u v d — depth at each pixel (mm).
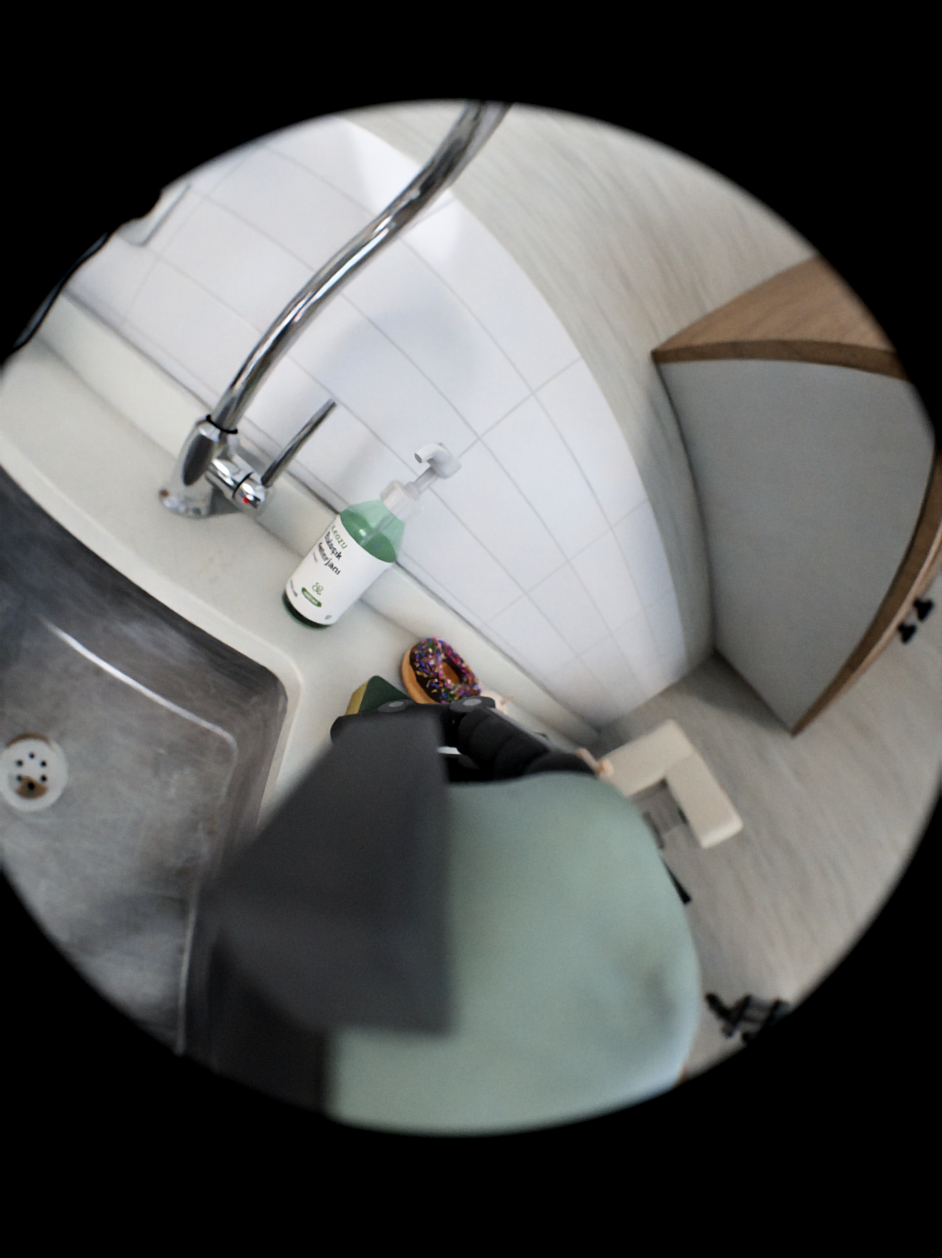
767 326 92
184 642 182
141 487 148
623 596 415
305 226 104
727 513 281
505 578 367
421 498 289
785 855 257
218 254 97
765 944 174
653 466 294
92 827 99
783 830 288
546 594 392
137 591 148
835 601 163
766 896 237
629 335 196
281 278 132
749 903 252
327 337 177
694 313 169
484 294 169
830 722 310
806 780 302
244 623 182
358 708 197
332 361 192
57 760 99
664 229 108
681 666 589
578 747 692
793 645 267
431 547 327
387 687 224
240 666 207
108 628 156
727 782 430
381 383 213
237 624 177
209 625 172
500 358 209
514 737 68
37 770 80
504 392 230
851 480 94
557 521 324
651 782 352
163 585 146
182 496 167
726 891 300
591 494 306
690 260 126
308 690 196
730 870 321
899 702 187
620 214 106
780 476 166
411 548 324
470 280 160
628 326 190
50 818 72
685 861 397
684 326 182
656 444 276
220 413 145
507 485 291
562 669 507
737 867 315
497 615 404
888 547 81
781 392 111
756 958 167
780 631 287
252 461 215
